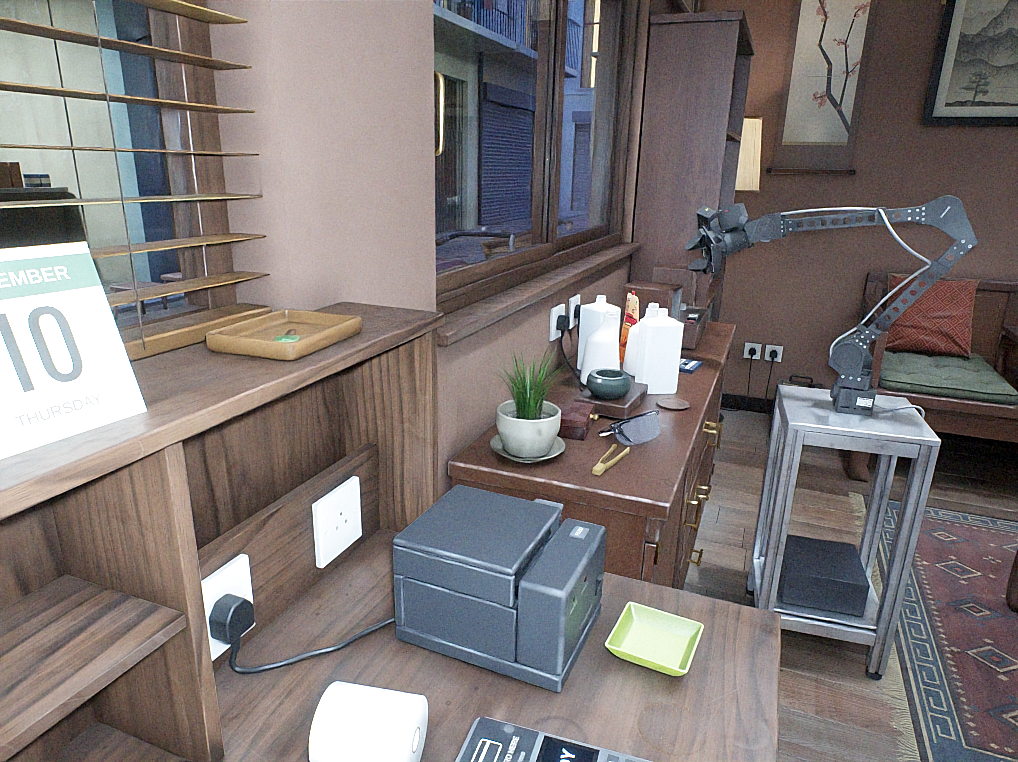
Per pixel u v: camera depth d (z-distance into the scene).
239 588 0.687
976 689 1.796
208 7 0.745
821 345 3.616
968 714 1.712
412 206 1.047
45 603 0.534
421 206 1.073
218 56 0.758
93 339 0.470
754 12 3.303
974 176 3.164
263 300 0.831
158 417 0.484
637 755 0.601
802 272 3.550
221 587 0.663
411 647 0.727
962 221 1.533
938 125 3.160
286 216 0.786
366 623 0.763
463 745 0.572
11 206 0.526
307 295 0.841
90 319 0.470
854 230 3.408
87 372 0.463
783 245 3.547
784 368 3.718
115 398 0.477
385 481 0.933
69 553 0.562
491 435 1.406
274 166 0.771
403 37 0.960
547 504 0.789
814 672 1.850
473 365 1.352
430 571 0.686
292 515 0.768
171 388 0.545
